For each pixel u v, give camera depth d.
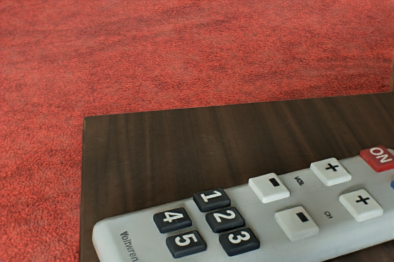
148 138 0.494
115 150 0.483
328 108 0.522
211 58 1.844
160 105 1.645
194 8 2.133
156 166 0.465
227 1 2.174
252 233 0.369
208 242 0.369
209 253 0.361
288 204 0.394
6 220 1.302
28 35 2.006
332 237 0.373
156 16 2.090
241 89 1.699
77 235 1.262
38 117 1.616
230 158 0.471
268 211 0.389
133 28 2.021
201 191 0.441
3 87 1.745
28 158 1.475
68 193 1.369
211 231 0.376
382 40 1.914
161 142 0.490
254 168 0.460
